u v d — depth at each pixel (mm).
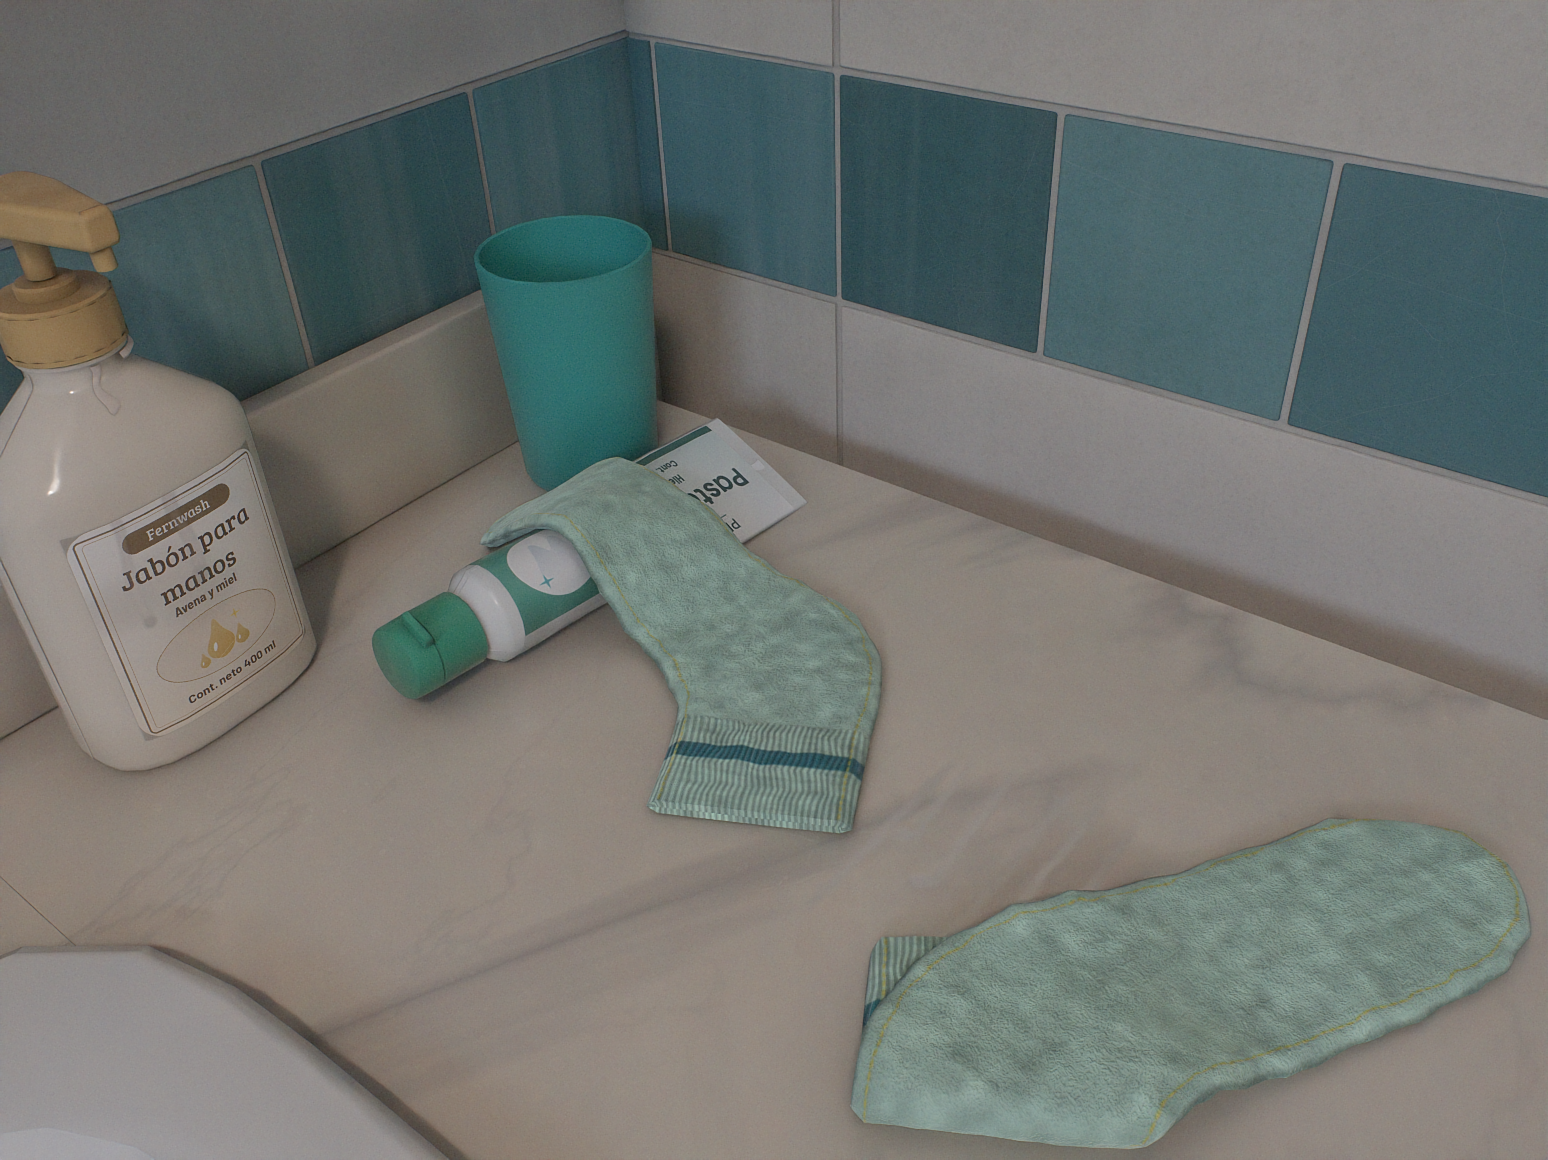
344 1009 358
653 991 359
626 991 359
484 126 545
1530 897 373
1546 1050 334
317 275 506
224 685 439
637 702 454
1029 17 471
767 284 613
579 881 391
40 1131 321
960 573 507
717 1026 349
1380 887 369
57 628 397
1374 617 503
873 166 543
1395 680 448
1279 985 346
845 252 574
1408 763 417
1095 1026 326
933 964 345
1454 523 465
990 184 514
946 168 522
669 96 593
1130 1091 311
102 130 424
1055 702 446
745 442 593
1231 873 376
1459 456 453
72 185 423
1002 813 406
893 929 372
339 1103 319
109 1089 325
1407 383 451
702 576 491
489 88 541
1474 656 485
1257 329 475
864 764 420
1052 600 491
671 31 574
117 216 438
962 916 375
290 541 518
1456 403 445
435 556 530
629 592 476
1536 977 352
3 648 440
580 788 422
